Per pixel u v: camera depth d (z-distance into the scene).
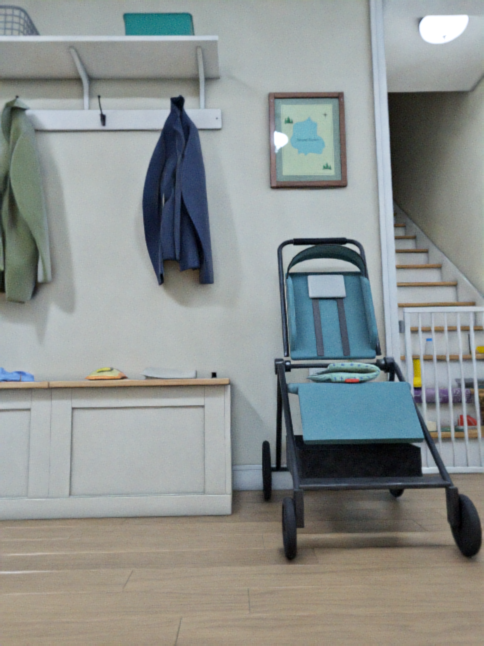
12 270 2.004
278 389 1.790
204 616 0.978
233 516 1.679
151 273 2.181
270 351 2.147
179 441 1.738
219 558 1.289
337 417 1.450
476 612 0.978
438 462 1.376
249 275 2.184
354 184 2.238
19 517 1.688
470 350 2.985
